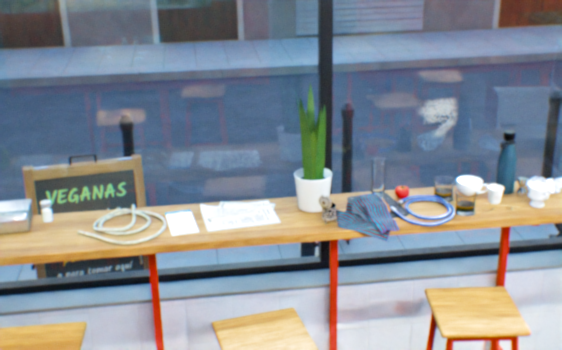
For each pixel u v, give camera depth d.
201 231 2.857
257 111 8.115
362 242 5.028
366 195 3.016
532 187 3.031
